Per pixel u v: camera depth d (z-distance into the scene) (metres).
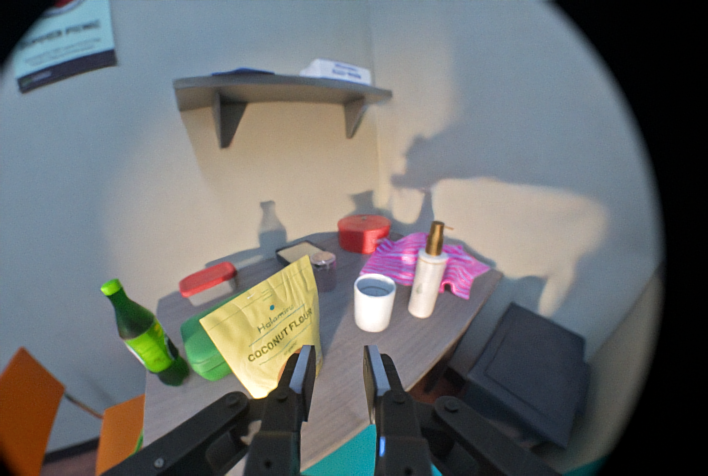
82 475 0.491
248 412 0.065
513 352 0.372
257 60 0.477
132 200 0.471
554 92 0.250
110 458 0.349
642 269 0.181
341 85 0.485
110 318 0.537
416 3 0.390
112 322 0.545
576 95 0.211
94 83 0.300
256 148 0.597
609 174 0.212
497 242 0.537
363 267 0.609
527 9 0.189
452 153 0.570
